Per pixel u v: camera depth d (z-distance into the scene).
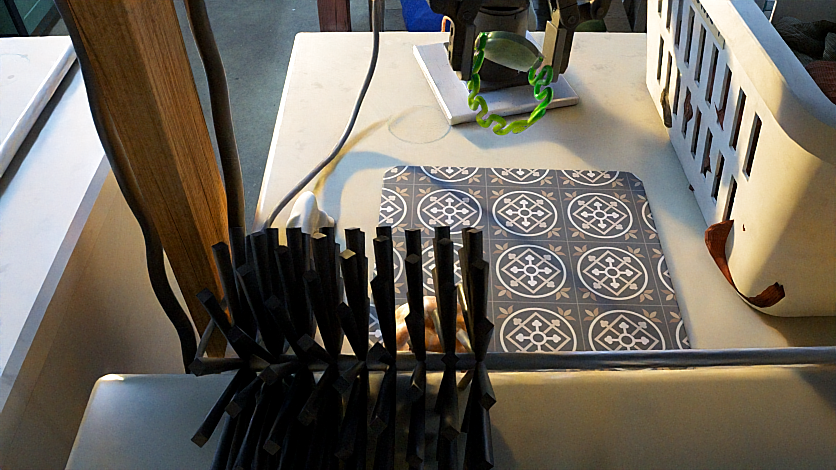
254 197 1.947
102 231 0.634
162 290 0.670
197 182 0.579
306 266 0.251
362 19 2.665
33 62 0.731
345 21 2.002
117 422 0.270
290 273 0.218
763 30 0.404
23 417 0.496
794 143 0.397
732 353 0.240
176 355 0.835
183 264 0.614
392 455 0.225
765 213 0.456
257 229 0.590
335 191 0.624
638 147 0.671
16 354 0.496
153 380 0.285
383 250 0.220
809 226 0.421
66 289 0.565
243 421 0.232
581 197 0.616
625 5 2.715
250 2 2.765
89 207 0.611
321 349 0.206
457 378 0.287
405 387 0.283
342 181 0.633
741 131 0.480
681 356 0.239
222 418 0.272
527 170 0.642
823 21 0.571
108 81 0.469
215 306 0.204
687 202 0.615
